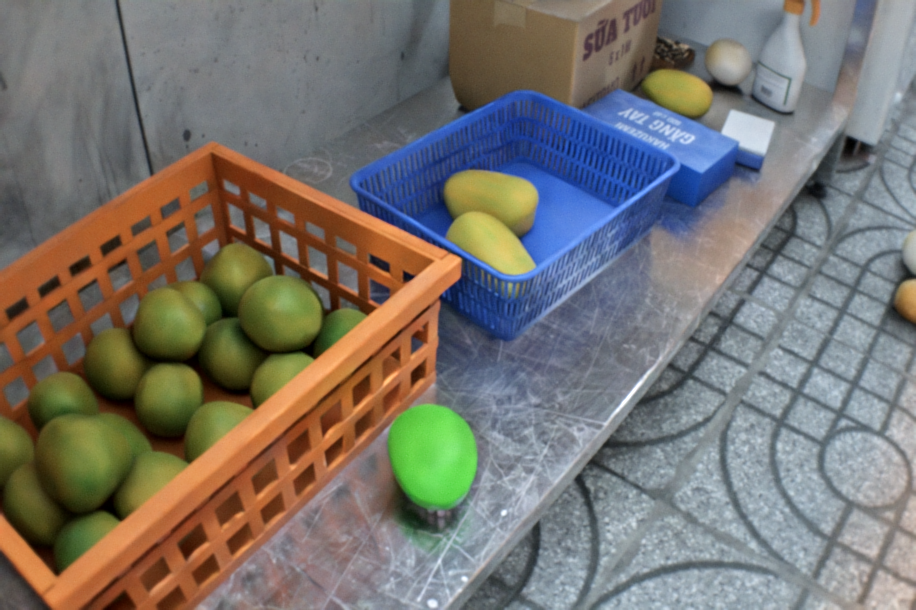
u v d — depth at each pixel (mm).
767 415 1005
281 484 632
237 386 737
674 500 909
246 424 556
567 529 881
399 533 662
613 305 878
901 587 800
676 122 1074
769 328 1128
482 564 641
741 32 1475
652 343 835
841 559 837
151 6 854
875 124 1386
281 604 607
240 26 974
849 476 927
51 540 590
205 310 766
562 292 864
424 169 959
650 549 860
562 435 743
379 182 913
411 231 836
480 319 844
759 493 913
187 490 512
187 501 514
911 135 1588
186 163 806
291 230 804
